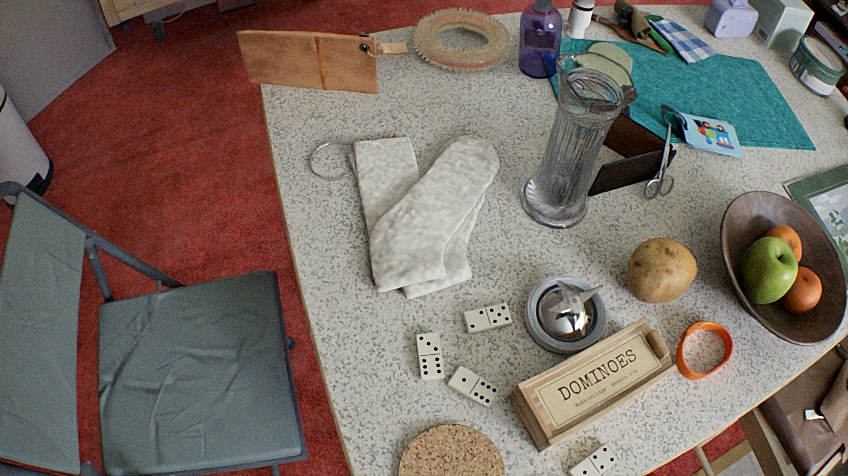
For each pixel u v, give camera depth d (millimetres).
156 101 1778
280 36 642
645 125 698
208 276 1371
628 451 452
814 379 746
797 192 646
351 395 482
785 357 503
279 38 645
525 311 525
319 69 685
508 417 474
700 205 625
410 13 2098
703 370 498
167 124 1704
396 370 498
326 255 567
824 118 769
